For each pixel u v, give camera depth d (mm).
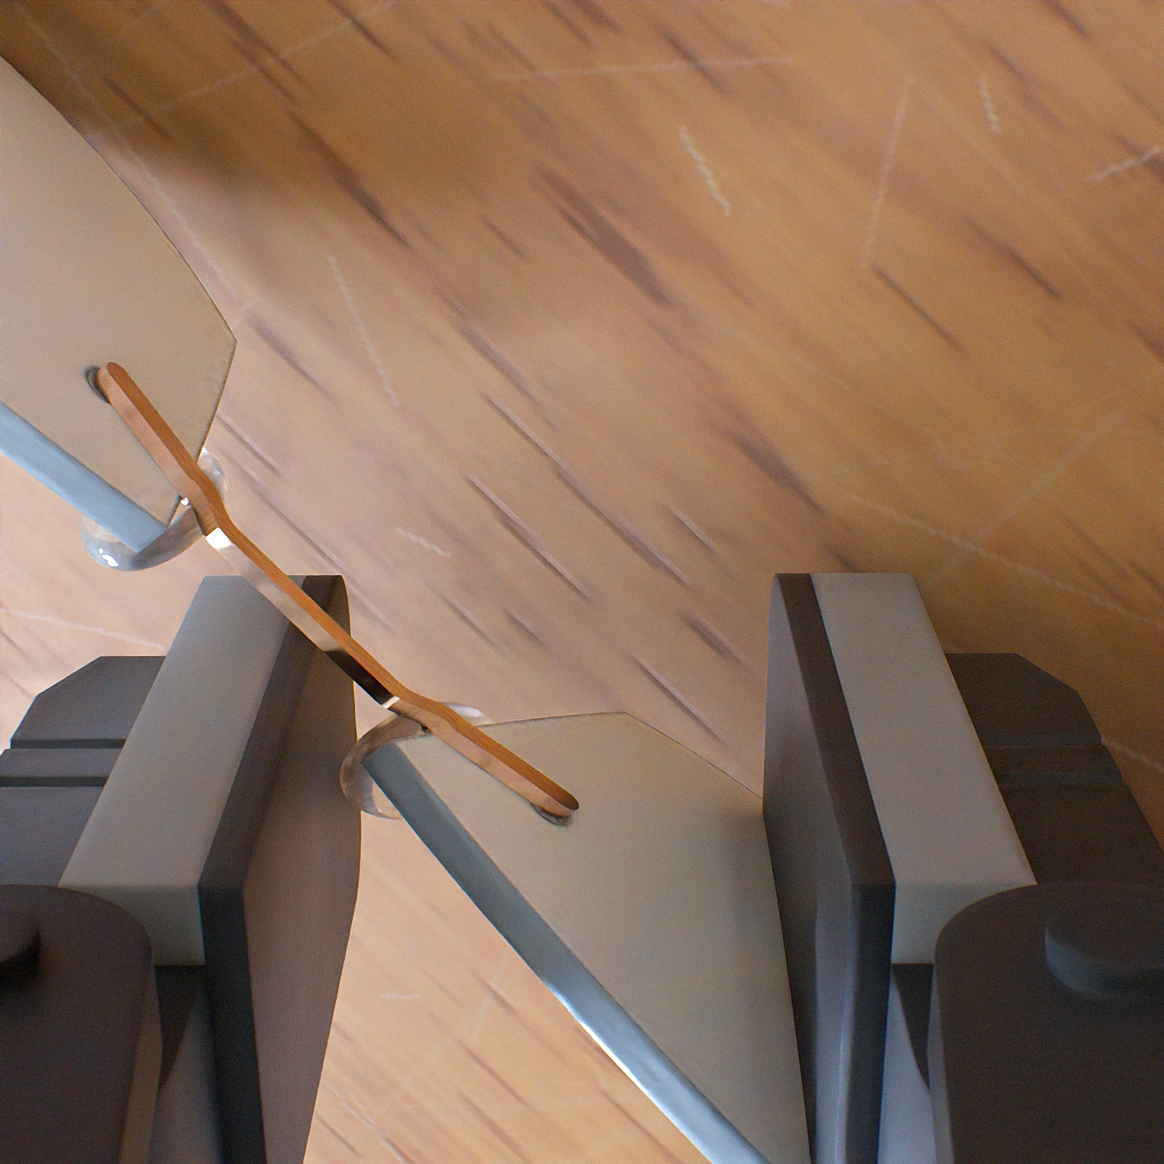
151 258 116
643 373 118
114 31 120
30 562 136
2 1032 69
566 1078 139
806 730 96
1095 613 115
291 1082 93
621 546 123
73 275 107
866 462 116
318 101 118
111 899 80
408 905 137
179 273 118
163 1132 75
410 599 128
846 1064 84
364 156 118
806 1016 97
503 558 125
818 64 109
